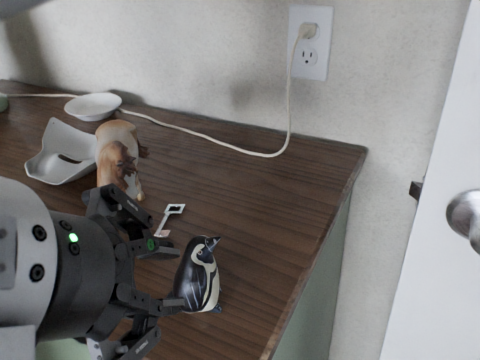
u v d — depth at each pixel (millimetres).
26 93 955
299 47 673
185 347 397
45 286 189
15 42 986
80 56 913
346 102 689
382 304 877
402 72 627
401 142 682
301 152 697
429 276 506
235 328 413
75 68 938
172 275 474
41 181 647
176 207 577
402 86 637
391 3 588
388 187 733
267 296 445
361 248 828
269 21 680
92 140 730
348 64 657
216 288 416
